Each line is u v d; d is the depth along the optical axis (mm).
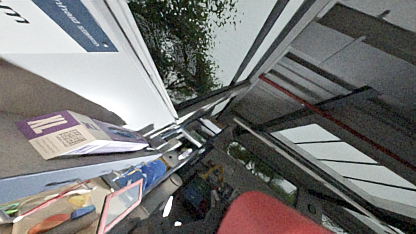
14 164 108
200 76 4149
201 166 2781
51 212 267
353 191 2057
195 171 2661
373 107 939
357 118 1137
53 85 159
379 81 757
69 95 183
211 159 2983
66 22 120
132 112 328
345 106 1125
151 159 493
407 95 726
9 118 145
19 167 109
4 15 96
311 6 707
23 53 120
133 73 223
